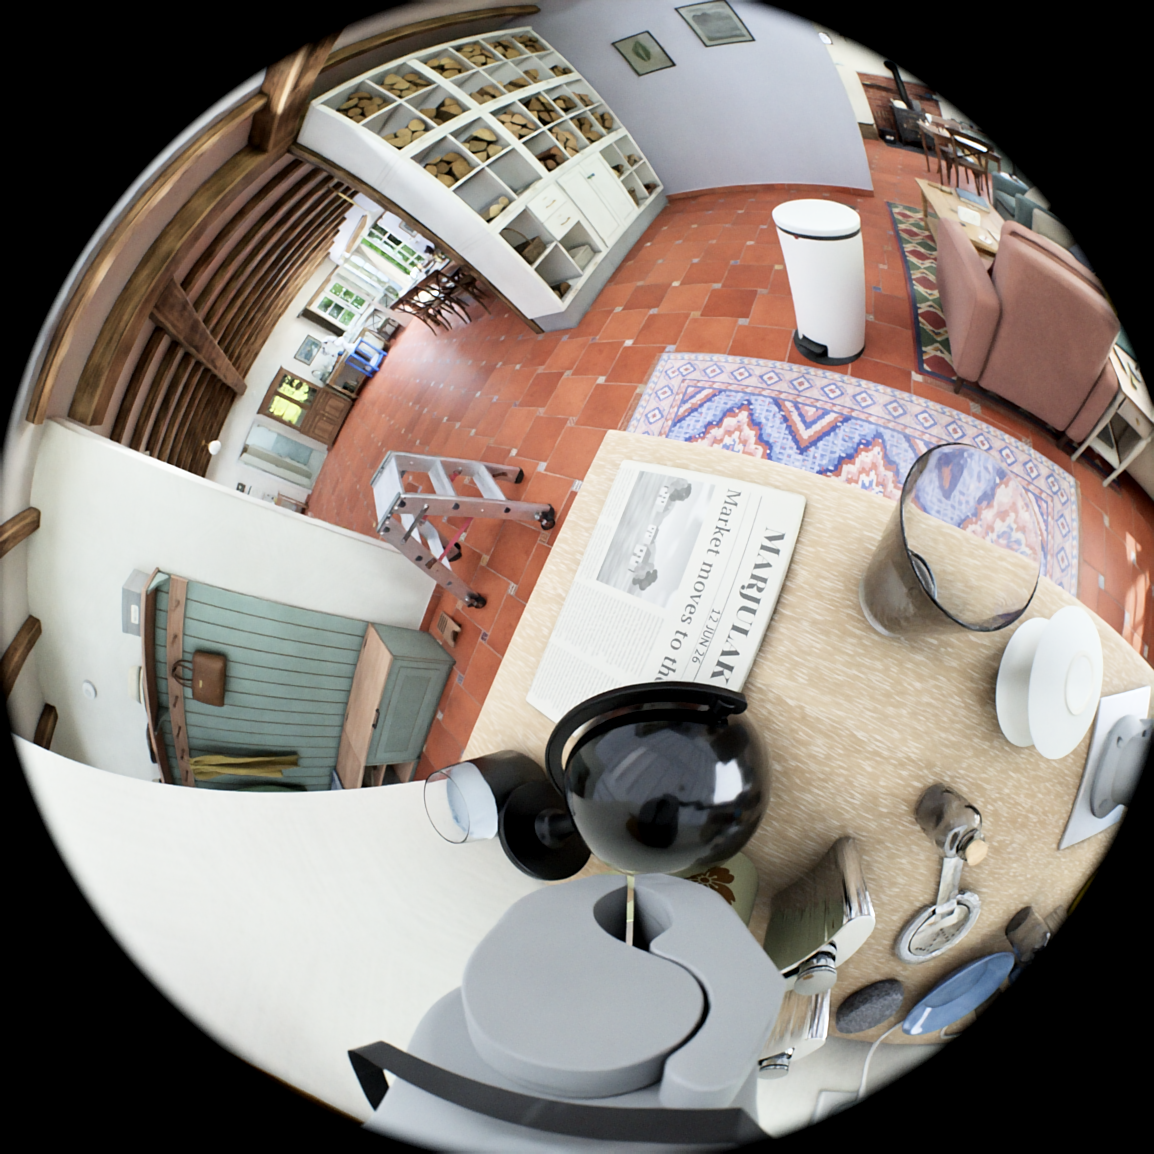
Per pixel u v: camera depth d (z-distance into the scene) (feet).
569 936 0.170
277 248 5.115
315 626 5.010
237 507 3.443
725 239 5.309
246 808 0.595
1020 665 0.314
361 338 16.623
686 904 0.213
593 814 0.509
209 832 0.397
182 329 2.583
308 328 15.230
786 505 0.868
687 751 0.500
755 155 3.826
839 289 2.511
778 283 4.387
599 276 6.791
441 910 0.713
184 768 2.771
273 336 13.491
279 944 0.261
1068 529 1.164
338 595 5.320
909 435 2.938
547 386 6.960
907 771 0.525
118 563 1.748
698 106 2.735
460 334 11.241
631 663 1.019
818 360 3.802
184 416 6.142
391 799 1.110
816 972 0.216
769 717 0.788
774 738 0.765
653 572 1.052
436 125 2.116
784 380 4.089
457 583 5.699
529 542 6.032
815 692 0.738
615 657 1.053
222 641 3.577
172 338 2.747
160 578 2.362
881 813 0.527
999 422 2.002
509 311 9.445
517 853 0.738
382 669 5.206
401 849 0.891
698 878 0.581
